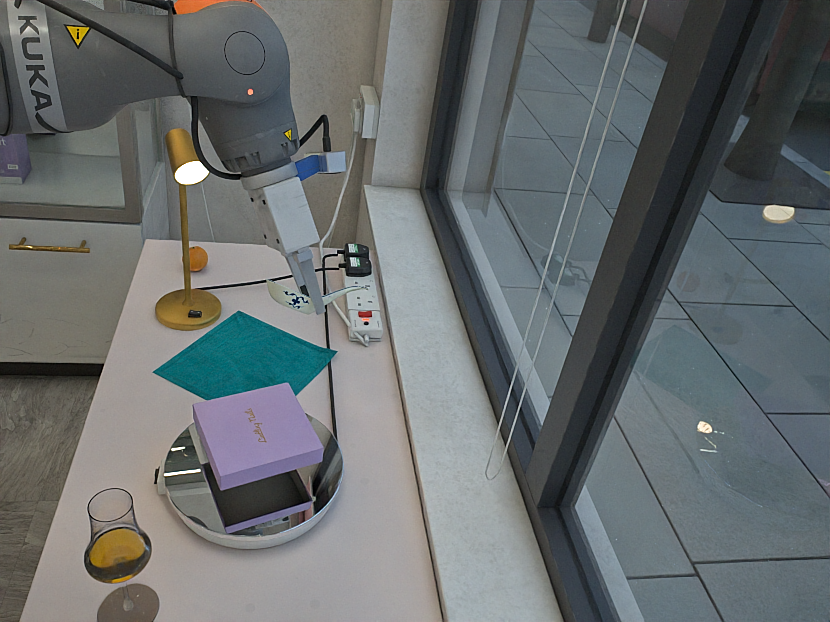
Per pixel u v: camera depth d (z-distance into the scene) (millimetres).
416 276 1494
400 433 1134
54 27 682
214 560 900
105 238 1616
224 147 799
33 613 811
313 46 1809
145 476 993
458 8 1546
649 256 749
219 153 813
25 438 1711
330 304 1403
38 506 1560
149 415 1089
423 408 1158
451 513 988
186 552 904
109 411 1084
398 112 1729
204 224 2064
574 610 858
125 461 1009
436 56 1661
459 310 1411
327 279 1463
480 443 1110
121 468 998
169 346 1229
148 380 1152
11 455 1663
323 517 978
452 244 1574
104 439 1037
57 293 1684
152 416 1088
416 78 1685
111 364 1171
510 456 1093
